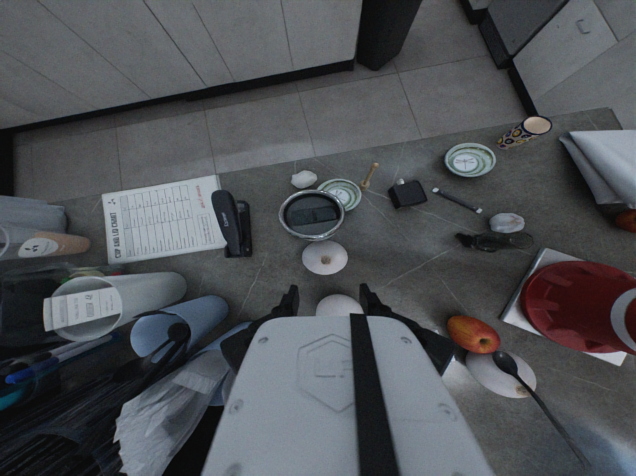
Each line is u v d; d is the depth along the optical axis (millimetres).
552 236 353
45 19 922
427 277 360
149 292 333
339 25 1125
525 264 350
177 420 199
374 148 401
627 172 288
